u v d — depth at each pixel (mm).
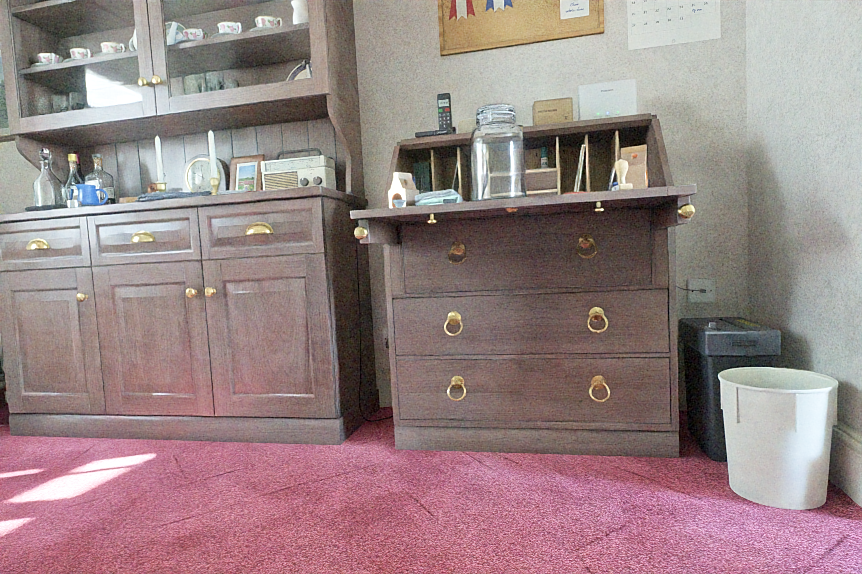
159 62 1967
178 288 1889
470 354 1656
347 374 1900
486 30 2006
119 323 1958
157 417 1959
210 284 1852
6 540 1262
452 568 1052
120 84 2319
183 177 2197
